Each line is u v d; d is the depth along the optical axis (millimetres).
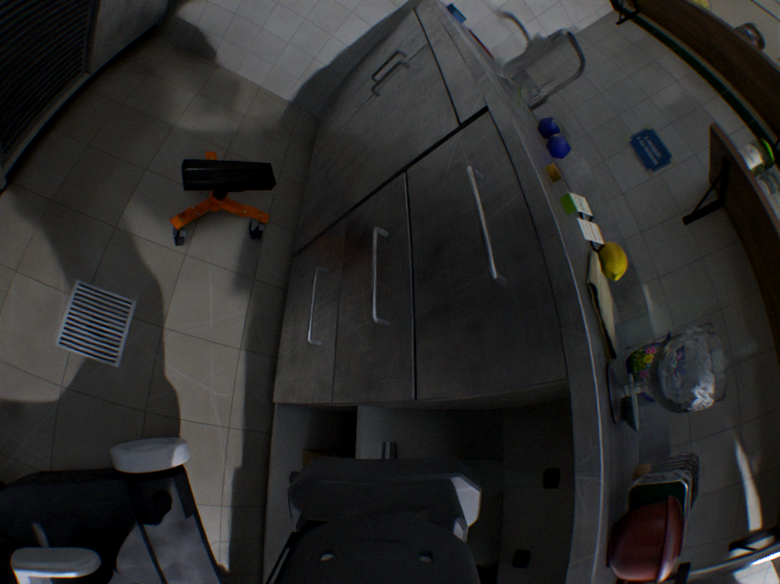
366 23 1109
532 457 690
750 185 250
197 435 720
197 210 880
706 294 436
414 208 574
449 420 669
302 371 707
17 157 511
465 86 565
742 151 276
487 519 621
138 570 344
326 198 951
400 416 584
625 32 722
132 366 682
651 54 626
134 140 891
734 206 351
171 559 395
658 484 194
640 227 647
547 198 333
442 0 974
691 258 493
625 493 260
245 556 619
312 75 1362
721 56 320
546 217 328
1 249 500
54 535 265
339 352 612
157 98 1001
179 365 770
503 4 932
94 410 567
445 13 722
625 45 727
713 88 417
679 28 455
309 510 122
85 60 621
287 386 744
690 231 506
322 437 836
